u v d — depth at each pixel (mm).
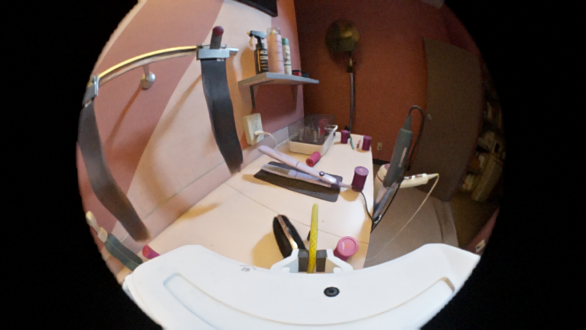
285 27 501
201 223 247
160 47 106
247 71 409
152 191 182
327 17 1064
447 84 412
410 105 1130
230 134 261
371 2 555
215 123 219
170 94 198
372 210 255
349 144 608
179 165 264
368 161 453
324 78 1657
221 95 214
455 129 494
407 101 1136
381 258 603
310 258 84
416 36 517
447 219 494
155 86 149
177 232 201
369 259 638
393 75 1093
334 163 467
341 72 1484
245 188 379
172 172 244
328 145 578
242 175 444
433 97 655
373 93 1388
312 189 352
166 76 167
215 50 162
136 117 123
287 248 142
